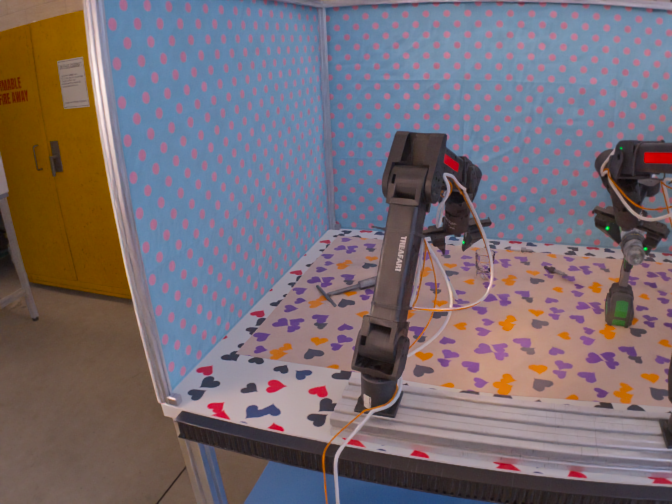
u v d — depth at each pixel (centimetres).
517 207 157.7
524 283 133.2
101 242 277.2
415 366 101.5
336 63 158.1
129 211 79.1
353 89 159.8
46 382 217.0
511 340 108.1
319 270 147.4
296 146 146.0
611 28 128.8
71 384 216.1
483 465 75.4
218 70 102.9
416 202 79.7
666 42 124.9
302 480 134.8
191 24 91.8
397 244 81.0
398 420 81.2
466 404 83.6
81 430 187.1
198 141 98.9
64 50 236.9
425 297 128.8
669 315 112.1
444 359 103.2
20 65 249.7
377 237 170.4
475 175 105.2
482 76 146.0
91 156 256.4
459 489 75.0
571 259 146.3
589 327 110.5
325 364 103.7
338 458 79.5
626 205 84.8
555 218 155.1
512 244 159.5
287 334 115.3
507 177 155.2
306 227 158.9
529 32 136.8
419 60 150.0
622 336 105.9
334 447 81.8
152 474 166.5
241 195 117.8
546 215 155.7
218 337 112.8
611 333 107.4
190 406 92.2
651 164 75.8
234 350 109.9
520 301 123.8
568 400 88.0
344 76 159.0
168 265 93.2
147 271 87.4
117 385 215.9
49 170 269.6
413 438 78.7
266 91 124.8
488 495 73.4
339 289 132.2
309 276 143.4
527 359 100.9
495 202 159.4
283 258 144.0
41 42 239.6
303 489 131.7
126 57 76.3
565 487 69.6
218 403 93.0
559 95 140.9
